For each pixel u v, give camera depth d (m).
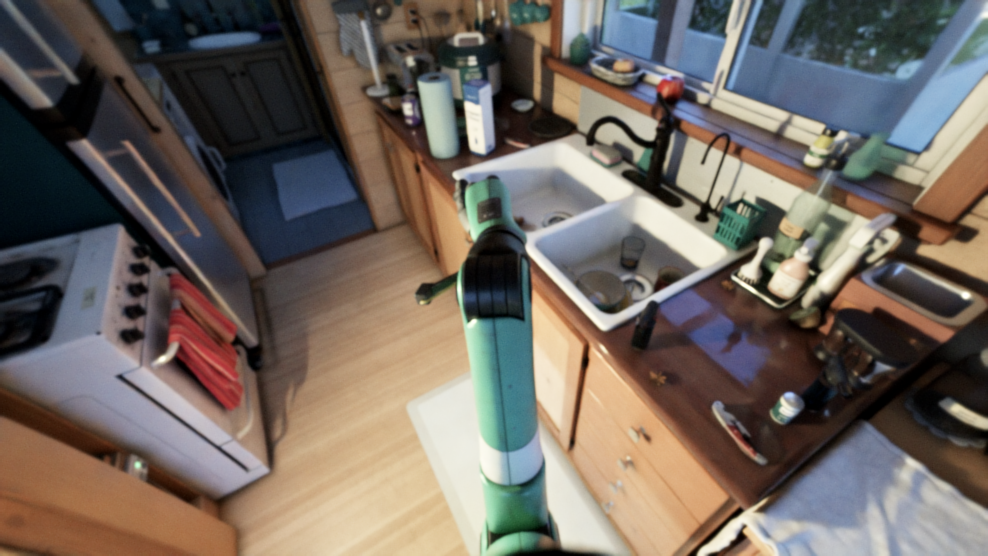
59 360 0.972
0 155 1.114
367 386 1.871
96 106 1.324
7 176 1.142
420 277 2.384
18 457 0.856
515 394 0.452
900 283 0.863
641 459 1.018
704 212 1.191
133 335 1.069
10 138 1.104
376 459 1.631
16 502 0.800
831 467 0.746
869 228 0.811
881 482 0.731
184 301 1.319
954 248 0.830
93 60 1.504
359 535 1.443
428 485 1.555
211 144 3.306
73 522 0.885
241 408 1.570
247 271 2.223
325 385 1.880
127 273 1.213
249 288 2.097
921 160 0.896
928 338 0.759
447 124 1.466
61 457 0.939
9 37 1.070
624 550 1.387
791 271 0.942
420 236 2.427
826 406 0.795
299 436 1.708
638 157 1.469
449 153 1.541
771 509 0.698
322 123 3.545
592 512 1.467
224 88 3.126
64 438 1.078
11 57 1.038
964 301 0.791
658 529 1.090
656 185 1.317
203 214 1.880
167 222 1.429
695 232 1.188
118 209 1.309
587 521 1.446
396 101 1.870
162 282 1.393
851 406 0.795
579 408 1.309
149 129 1.766
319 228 2.745
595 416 1.168
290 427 1.738
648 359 0.882
